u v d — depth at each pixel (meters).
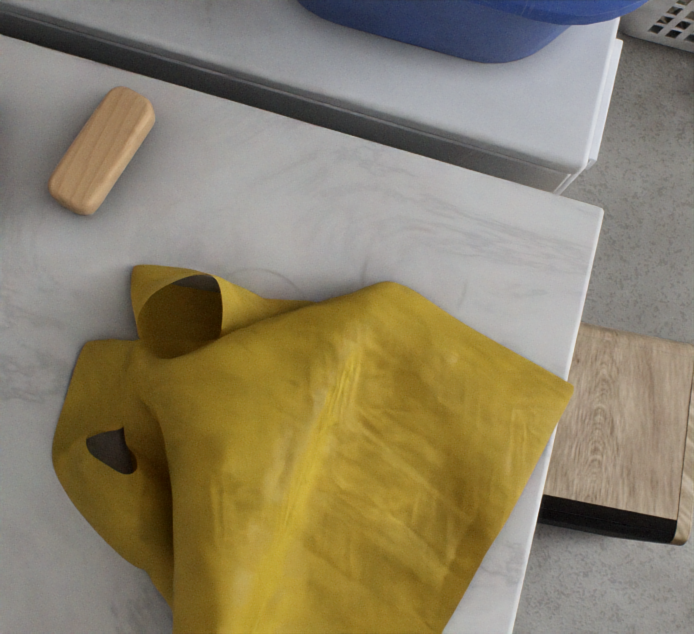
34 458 0.605
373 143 0.671
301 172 0.661
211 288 0.638
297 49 0.691
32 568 0.591
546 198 0.673
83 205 0.608
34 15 0.691
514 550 0.619
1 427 0.607
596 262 1.579
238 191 0.654
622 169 1.618
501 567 0.616
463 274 0.656
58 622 0.586
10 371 0.615
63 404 0.614
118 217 0.643
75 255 0.635
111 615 0.589
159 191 0.649
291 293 0.642
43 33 0.717
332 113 0.717
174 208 0.647
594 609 1.461
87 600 0.590
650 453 1.217
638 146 1.630
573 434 1.214
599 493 1.201
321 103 0.707
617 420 1.222
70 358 0.620
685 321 1.571
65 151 0.649
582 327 1.247
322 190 0.659
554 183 0.732
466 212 0.665
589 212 0.673
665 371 1.242
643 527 1.201
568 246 0.667
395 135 0.725
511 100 0.697
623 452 1.214
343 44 0.695
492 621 0.609
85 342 0.623
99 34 0.692
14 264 0.630
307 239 0.651
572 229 0.669
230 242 0.646
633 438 1.219
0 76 0.656
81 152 0.614
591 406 1.223
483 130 0.690
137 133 0.622
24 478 0.602
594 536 1.484
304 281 0.645
